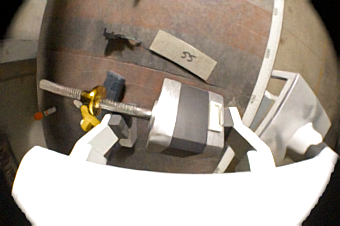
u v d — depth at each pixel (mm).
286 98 318
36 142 374
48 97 282
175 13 198
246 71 217
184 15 198
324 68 824
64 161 52
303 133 315
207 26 200
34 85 331
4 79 196
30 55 227
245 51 206
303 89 298
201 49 215
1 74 178
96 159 70
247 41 199
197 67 221
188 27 204
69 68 249
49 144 345
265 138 368
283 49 884
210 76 229
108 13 205
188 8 193
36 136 374
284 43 863
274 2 159
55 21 213
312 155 240
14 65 222
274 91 1025
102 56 235
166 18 203
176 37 213
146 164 310
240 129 65
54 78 261
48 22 213
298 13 711
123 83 230
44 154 55
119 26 213
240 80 224
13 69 222
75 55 238
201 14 194
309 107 312
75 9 203
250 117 244
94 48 231
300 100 311
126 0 195
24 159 51
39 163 50
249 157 52
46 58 246
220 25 197
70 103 278
